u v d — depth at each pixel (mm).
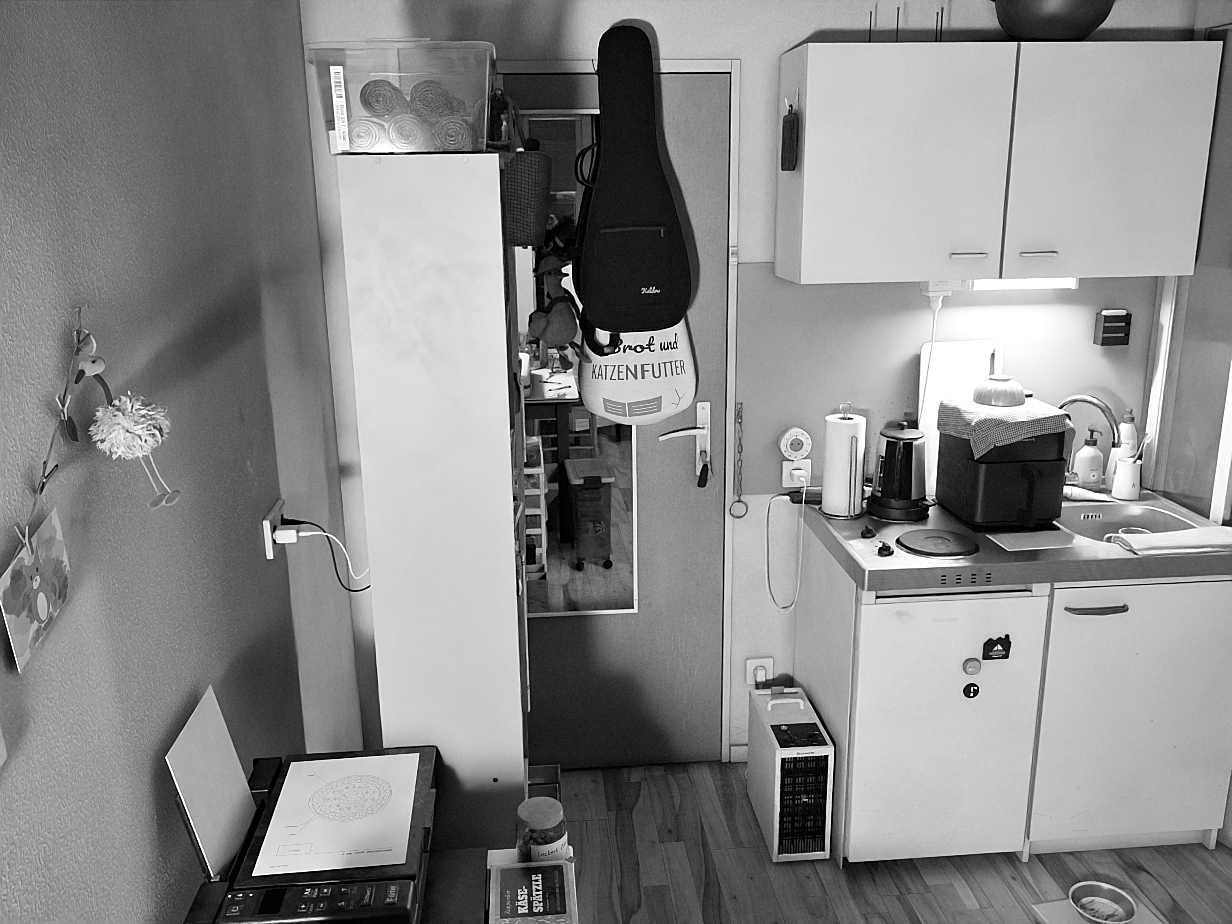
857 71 2439
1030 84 2480
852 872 2688
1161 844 2777
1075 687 2576
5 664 1036
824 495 2825
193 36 1712
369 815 1593
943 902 2572
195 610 1619
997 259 2582
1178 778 2670
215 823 1514
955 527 2716
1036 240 2578
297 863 1483
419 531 1696
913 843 2653
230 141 1908
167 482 1515
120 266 1368
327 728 2586
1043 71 2475
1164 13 2745
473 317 1615
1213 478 3052
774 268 2820
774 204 2788
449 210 1571
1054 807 2661
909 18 2695
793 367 2902
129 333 1390
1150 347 2981
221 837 1522
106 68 1345
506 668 1772
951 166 2514
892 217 2534
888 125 2477
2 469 1044
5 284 1063
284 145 2343
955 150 2505
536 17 2619
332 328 2775
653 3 2634
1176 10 2746
